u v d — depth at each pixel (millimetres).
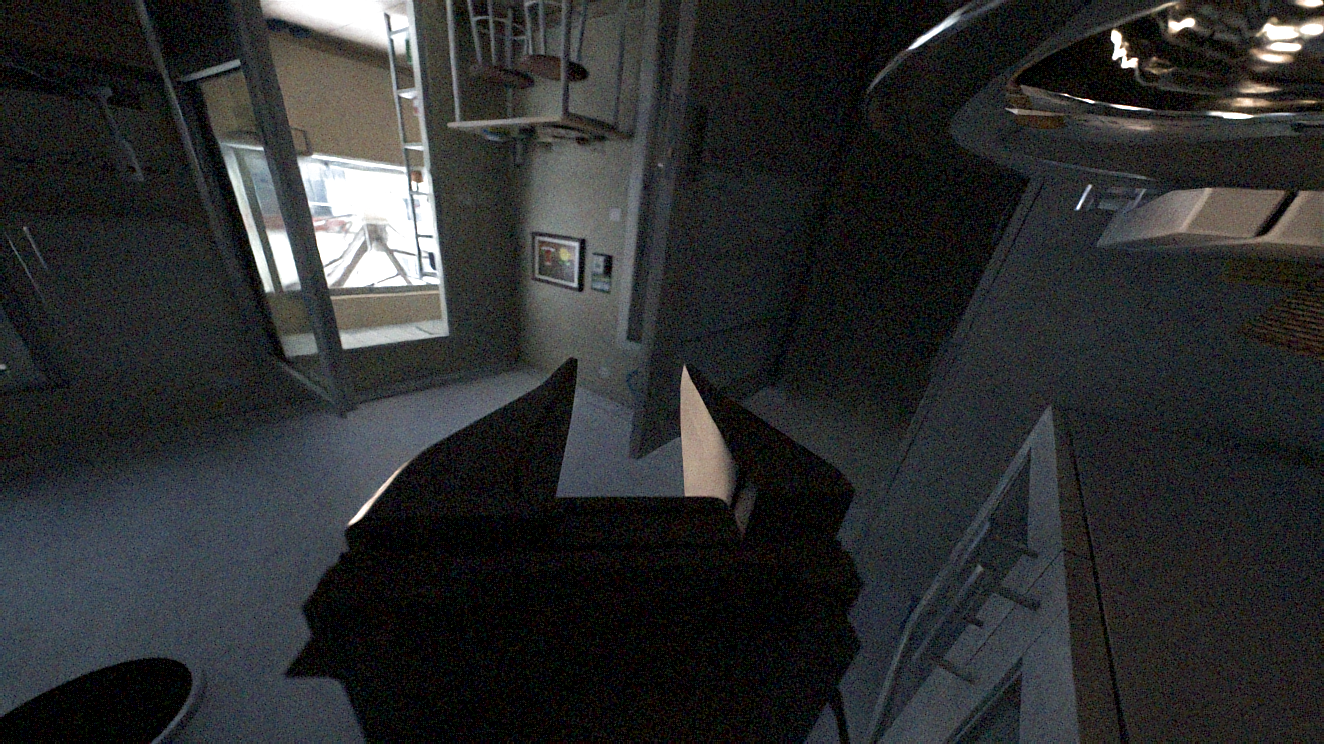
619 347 2687
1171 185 192
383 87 3455
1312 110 152
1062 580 305
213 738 1012
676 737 58
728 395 1740
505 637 62
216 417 2214
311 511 1737
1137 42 149
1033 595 341
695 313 1308
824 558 75
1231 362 616
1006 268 735
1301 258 326
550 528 74
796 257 1736
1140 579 310
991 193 1418
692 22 842
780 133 1255
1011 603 379
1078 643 254
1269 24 147
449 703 63
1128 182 196
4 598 1278
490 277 3032
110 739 970
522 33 2403
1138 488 437
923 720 449
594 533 69
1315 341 278
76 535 1515
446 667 59
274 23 2739
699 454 122
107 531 1545
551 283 2889
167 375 2018
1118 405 703
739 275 1440
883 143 1555
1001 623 381
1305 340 283
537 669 62
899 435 1834
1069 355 720
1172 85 157
